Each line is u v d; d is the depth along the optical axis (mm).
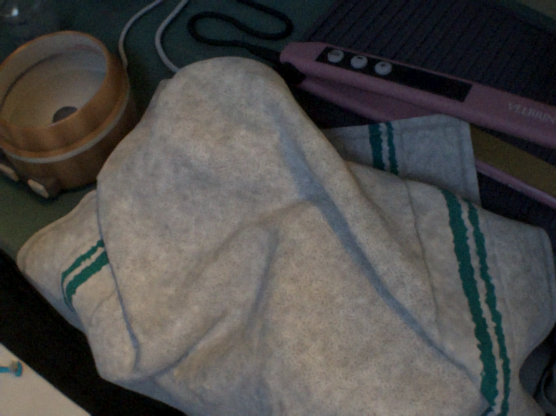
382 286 353
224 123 408
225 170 398
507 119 426
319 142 372
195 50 573
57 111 510
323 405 329
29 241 480
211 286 394
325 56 501
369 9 580
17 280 853
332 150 371
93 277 441
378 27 565
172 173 410
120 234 433
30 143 453
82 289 436
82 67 532
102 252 450
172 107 414
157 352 399
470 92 447
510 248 361
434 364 329
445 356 331
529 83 526
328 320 346
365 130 501
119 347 425
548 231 456
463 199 380
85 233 458
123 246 431
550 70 531
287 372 340
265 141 400
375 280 355
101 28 598
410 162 486
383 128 497
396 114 498
